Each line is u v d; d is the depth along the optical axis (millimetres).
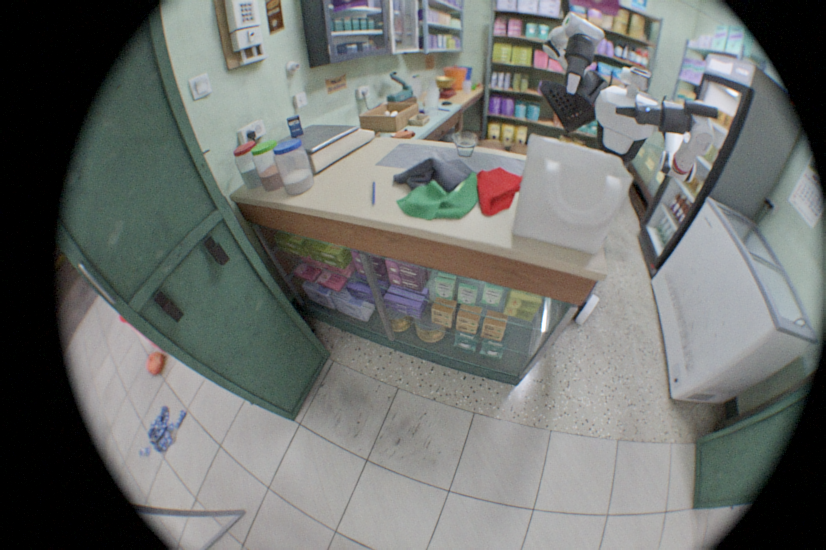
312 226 795
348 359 1314
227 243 613
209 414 989
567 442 998
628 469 847
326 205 717
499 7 1794
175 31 320
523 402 1157
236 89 693
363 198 734
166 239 413
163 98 285
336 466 932
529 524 752
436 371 1281
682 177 595
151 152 311
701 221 1078
